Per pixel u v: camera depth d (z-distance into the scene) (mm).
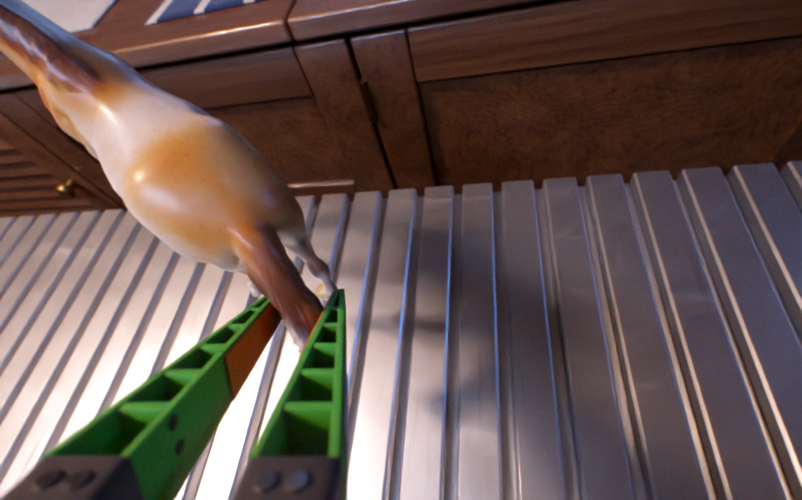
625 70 355
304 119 456
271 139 491
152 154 133
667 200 282
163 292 356
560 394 241
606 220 284
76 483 73
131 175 132
